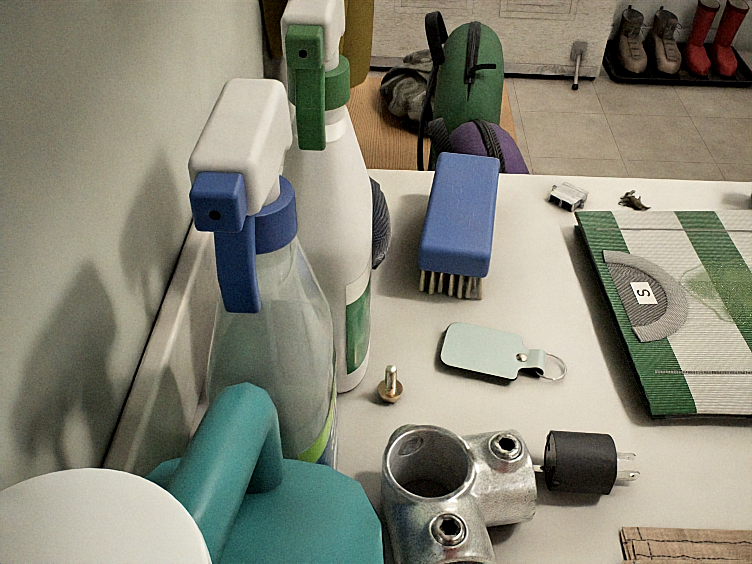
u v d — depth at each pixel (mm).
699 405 481
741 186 698
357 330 467
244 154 241
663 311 540
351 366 485
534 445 474
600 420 489
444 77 1107
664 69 2770
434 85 1145
